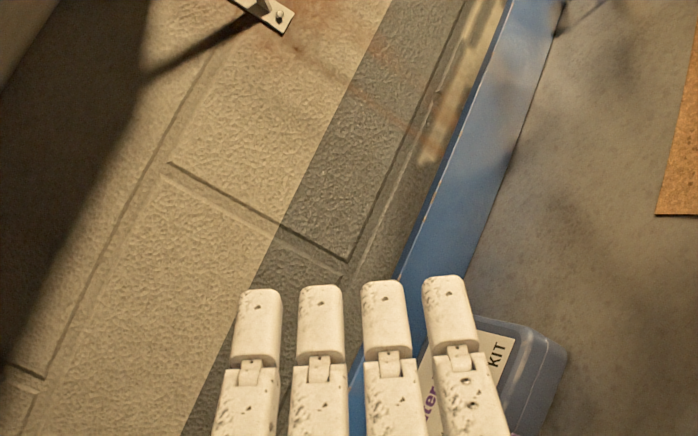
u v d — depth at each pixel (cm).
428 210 56.1
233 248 48.7
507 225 56.7
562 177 53.2
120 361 44.1
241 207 49.0
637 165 46.0
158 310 45.6
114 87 43.7
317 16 52.1
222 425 13.9
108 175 43.6
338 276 53.5
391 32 56.0
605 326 41.4
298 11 51.1
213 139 47.7
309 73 51.8
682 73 45.8
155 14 45.1
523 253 52.9
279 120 50.5
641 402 35.7
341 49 53.4
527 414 40.3
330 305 17.7
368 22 54.8
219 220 48.1
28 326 40.6
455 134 58.5
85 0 42.3
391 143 56.1
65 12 41.6
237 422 14.0
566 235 49.4
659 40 49.9
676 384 34.1
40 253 41.2
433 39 58.5
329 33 52.8
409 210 57.1
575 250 47.7
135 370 44.7
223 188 48.2
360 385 52.6
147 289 45.2
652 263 40.4
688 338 35.0
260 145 49.7
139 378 44.8
